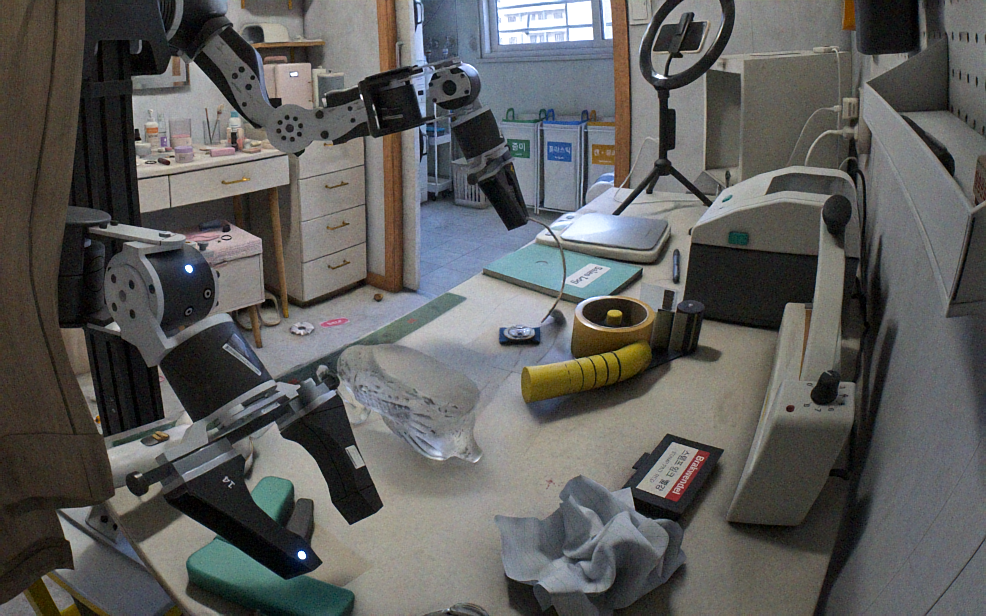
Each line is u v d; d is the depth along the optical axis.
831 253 0.302
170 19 0.651
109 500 0.338
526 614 0.188
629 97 1.472
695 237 0.523
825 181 0.485
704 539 0.188
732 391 0.347
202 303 0.328
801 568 0.093
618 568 0.185
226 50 0.682
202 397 0.269
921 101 0.194
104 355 0.565
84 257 0.343
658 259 0.705
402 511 0.320
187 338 0.290
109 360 0.563
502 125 3.357
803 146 0.807
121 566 0.459
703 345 0.445
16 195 0.195
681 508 0.223
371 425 0.442
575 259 0.749
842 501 0.123
